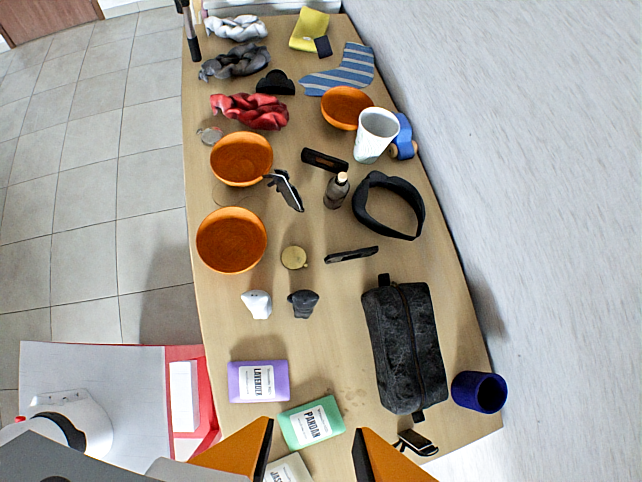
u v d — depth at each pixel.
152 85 1.729
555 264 0.366
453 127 0.537
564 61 0.281
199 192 0.577
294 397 0.471
